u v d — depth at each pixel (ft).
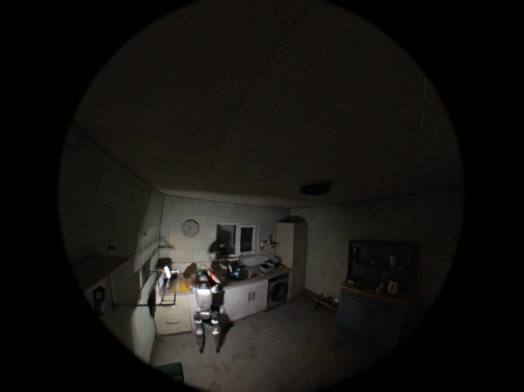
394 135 0.911
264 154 1.749
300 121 1.051
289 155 1.740
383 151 1.257
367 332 2.589
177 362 1.612
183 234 5.811
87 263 0.729
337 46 0.359
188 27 0.273
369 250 4.657
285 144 1.469
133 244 2.423
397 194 3.755
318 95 0.734
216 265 6.436
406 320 1.989
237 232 8.029
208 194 5.148
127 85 0.468
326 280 6.343
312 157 1.741
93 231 1.010
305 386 1.351
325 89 0.669
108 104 0.533
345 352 2.314
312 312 5.440
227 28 0.319
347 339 2.935
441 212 2.141
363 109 0.748
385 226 4.252
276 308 6.155
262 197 5.432
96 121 0.630
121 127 0.860
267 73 0.606
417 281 2.337
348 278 5.004
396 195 3.960
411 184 2.347
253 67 0.564
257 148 1.593
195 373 1.616
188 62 0.473
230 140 1.411
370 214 5.031
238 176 2.751
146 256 3.290
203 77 0.602
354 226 5.700
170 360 1.789
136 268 2.421
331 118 0.945
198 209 6.552
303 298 7.075
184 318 3.394
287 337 3.767
